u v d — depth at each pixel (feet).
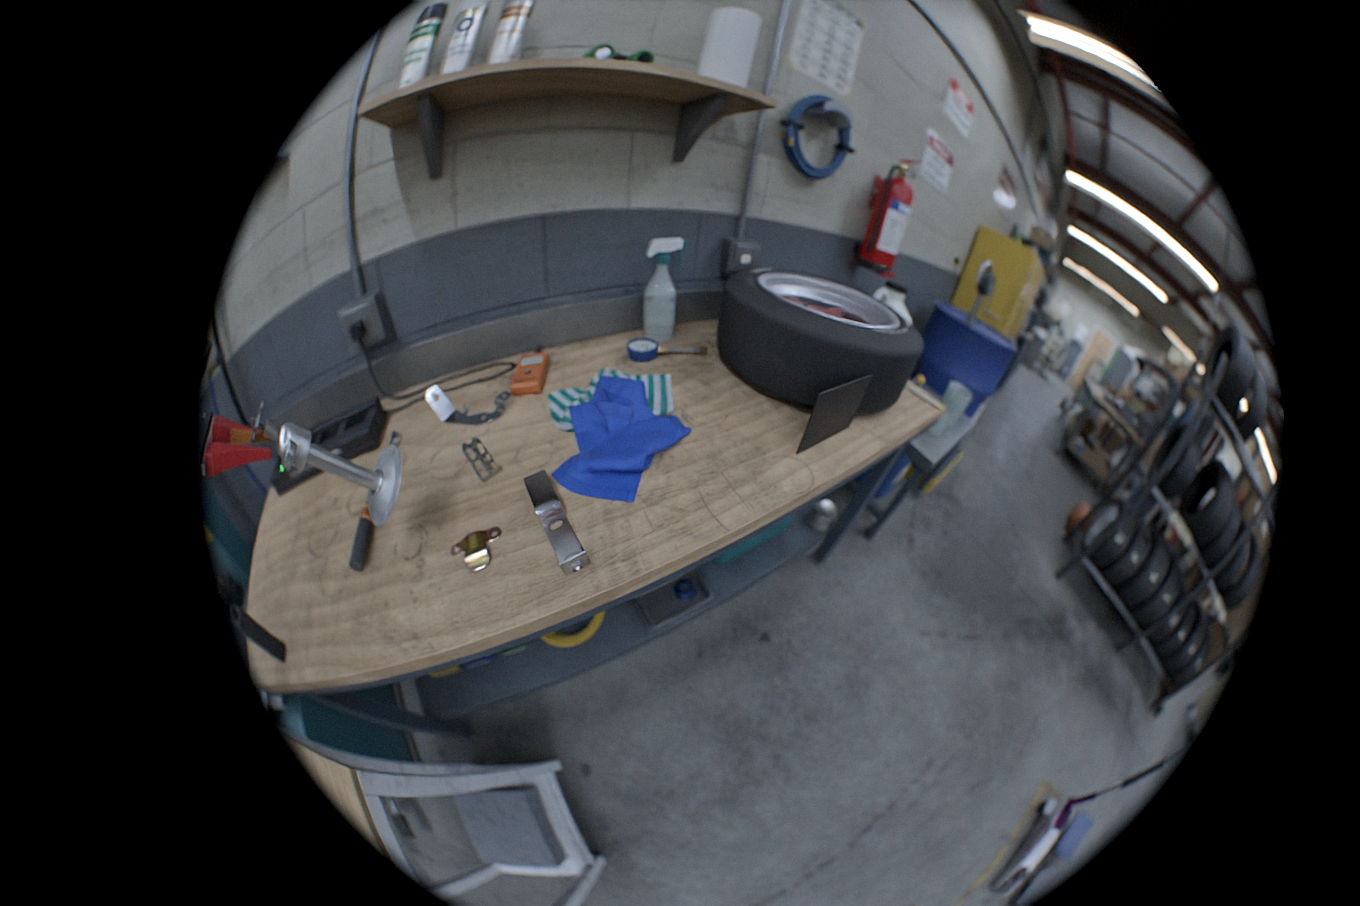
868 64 1.784
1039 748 2.015
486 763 1.620
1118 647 2.916
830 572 4.478
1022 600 4.254
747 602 3.966
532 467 1.425
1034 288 6.003
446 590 0.867
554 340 2.293
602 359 2.263
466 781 0.673
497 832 0.763
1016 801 1.414
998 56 1.724
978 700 2.935
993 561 4.924
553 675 2.266
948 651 3.585
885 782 2.204
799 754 2.539
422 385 1.696
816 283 2.764
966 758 2.271
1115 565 3.383
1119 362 11.601
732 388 2.234
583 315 2.321
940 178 3.571
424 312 1.509
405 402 1.532
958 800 1.783
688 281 2.800
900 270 4.607
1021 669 3.213
